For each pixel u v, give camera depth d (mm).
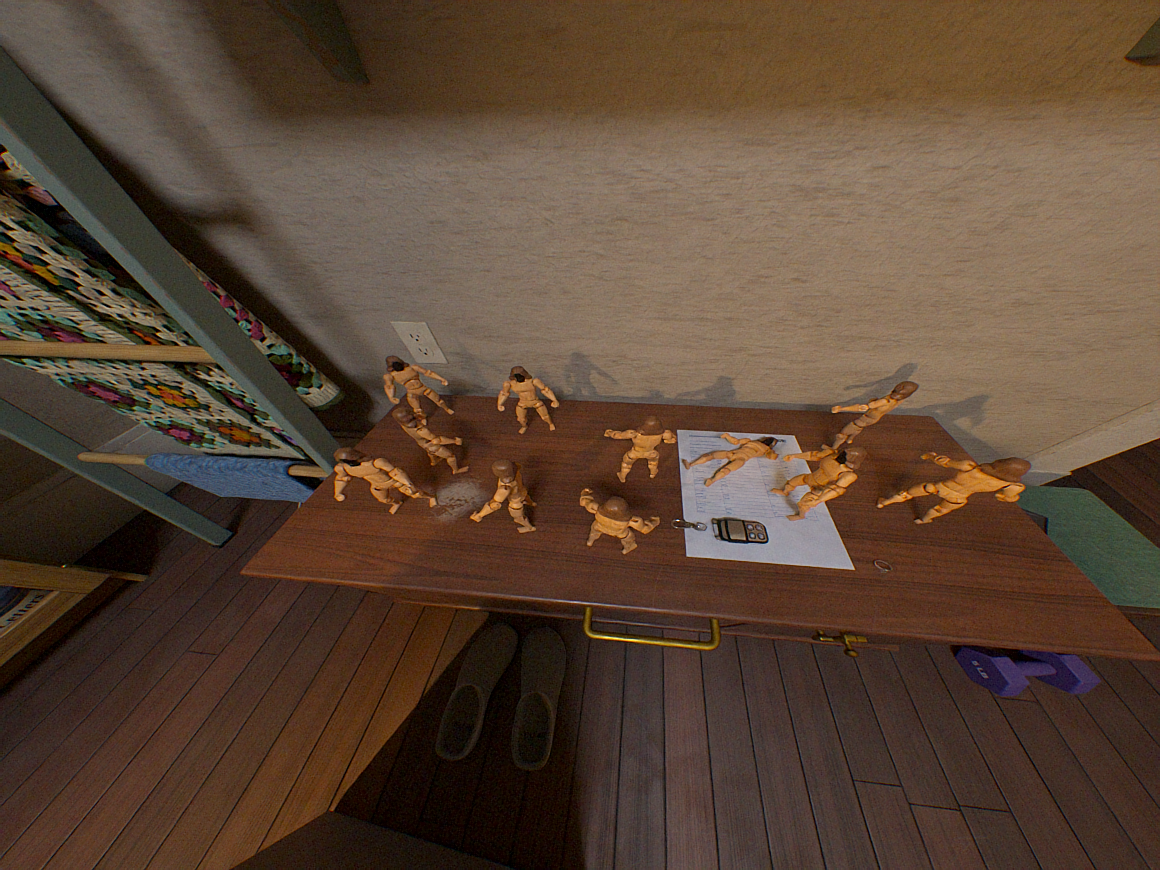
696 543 453
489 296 557
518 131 371
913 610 387
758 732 644
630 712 669
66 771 619
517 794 589
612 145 374
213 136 400
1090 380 596
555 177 405
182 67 351
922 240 429
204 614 818
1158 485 1058
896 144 353
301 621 803
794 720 656
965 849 537
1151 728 639
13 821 575
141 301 428
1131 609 587
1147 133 330
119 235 325
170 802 588
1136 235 404
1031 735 634
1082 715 655
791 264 469
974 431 746
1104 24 279
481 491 524
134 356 457
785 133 353
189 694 702
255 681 717
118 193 322
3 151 352
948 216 404
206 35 329
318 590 857
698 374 670
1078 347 542
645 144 371
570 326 595
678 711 669
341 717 670
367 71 341
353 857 478
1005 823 556
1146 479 1077
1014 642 362
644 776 603
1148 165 350
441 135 380
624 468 510
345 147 398
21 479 840
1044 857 530
